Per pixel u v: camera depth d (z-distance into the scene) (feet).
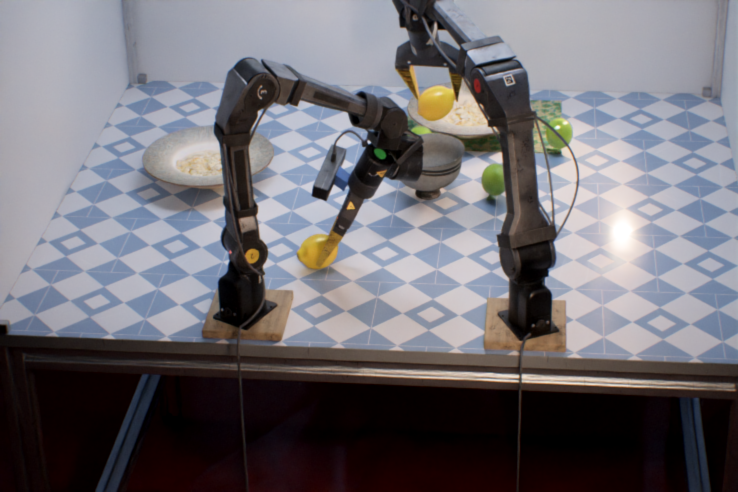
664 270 9.752
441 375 9.159
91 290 9.685
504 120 8.717
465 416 13.602
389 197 10.647
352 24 12.015
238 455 13.193
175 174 10.658
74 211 10.566
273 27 12.092
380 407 13.741
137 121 11.760
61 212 10.558
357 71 12.183
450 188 10.741
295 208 10.540
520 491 12.709
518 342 8.993
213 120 11.748
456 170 10.456
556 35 11.887
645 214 10.371
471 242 10.099
